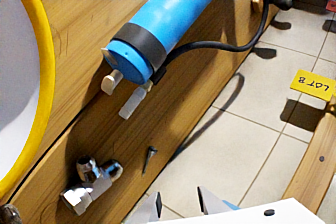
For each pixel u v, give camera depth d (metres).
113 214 0.406
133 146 0.394
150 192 0.456
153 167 0.448
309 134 0.433
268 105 0.496
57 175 0.304
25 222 0.278
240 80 0.553
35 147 0.219
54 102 0.275
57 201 0.313
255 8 0.530
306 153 0.390
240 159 0.447
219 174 0.441
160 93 0.403
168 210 0.427
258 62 0.569
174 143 0.472
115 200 0.400
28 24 0.185
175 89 0.427
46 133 0.277
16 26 0.184
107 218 0.397
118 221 0.421
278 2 0.502
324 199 0.357
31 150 0.216
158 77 0.326
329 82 0.423
